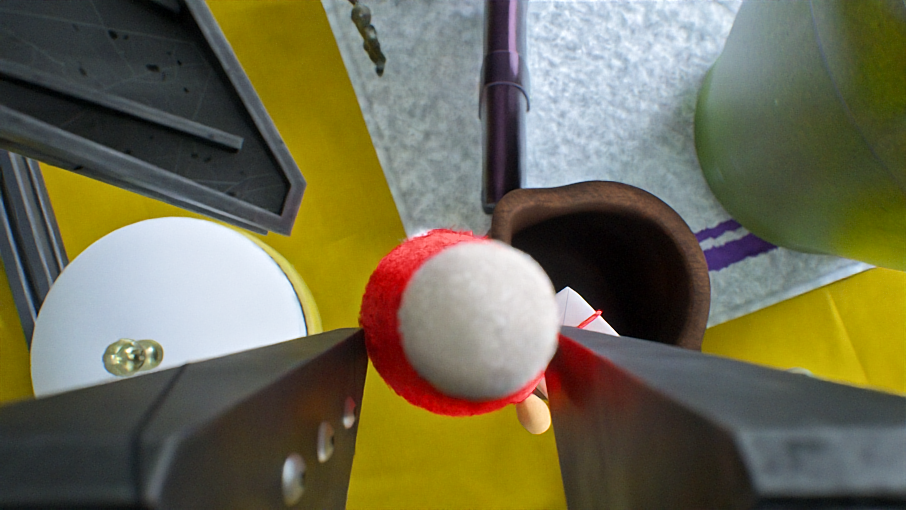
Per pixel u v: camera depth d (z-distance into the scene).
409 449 0.441
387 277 0.121
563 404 0.111
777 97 0.277
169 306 0.294
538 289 0.072
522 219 0.296
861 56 0.208
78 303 0.300
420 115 0.461
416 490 0.438
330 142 0.463
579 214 0.328
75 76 0.097
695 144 0.446
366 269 0.454
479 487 0.438
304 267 0.454
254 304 0.302
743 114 0.325
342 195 0.459
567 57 0.465
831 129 0.245
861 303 0.450
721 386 0.060
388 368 0.116
